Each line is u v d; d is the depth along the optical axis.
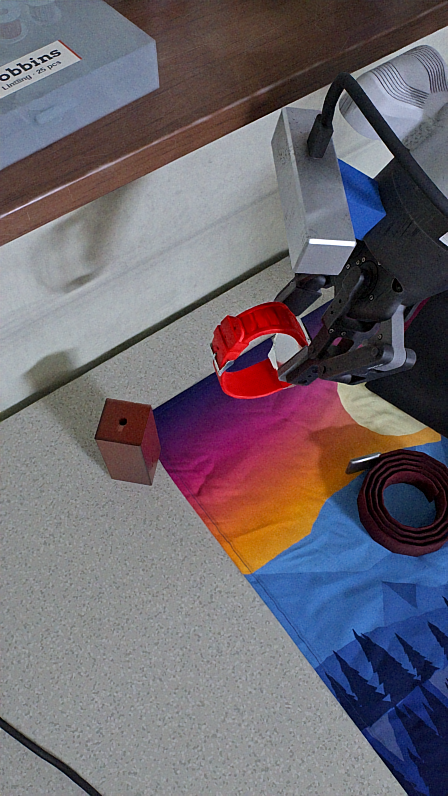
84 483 0.708
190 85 0.350
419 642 0.629
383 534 0.650
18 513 0.691
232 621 0.639
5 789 0.570
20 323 0.671
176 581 0.657
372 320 0.388
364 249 0.395
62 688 0.609
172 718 0.597
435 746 0.586
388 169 0.349
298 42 0.368
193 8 0.384
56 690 0.608
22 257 0.608
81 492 0.703
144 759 0.581
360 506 0.680
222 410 0.751
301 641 0.629
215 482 0.708
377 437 0.735
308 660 0.620
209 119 0.340
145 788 0.570
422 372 0.765
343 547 0.674
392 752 0.583
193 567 0.664
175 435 0.735
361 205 0.334
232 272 0.845
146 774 0.575
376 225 0.350
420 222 0.332
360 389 0.765
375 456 0.690
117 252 0.683
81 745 0.586
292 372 0.450
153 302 0.787
